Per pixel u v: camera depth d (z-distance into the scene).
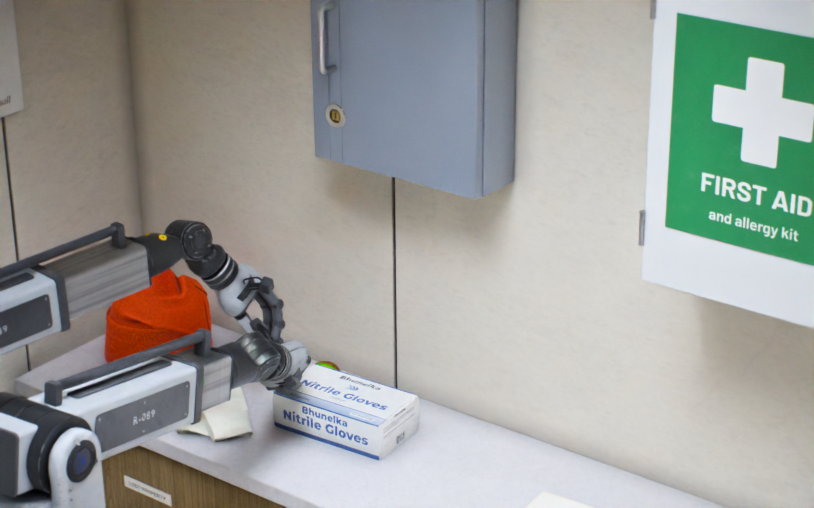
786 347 2.518
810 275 2.257
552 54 2.598
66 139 3.092
